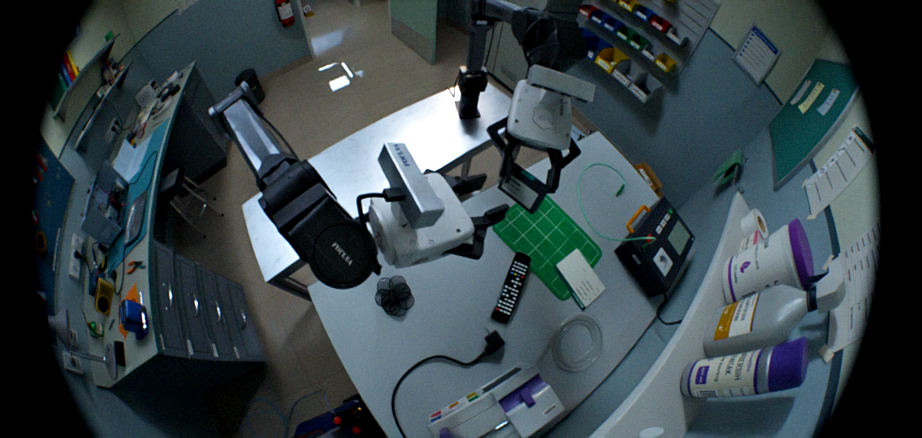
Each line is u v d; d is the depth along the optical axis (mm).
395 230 276
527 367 478
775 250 186
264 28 1807
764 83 608
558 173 376
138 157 699
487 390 470
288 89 2255
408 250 270
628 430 205
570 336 595
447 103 919
